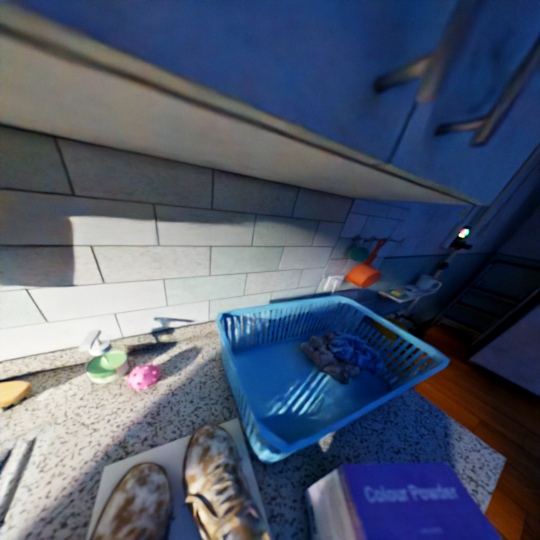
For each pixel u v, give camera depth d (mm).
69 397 366
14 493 261
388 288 1105
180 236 388
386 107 138
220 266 474
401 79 114
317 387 453
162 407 371
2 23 67
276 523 255
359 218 616
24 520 232
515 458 1038
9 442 313
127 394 385
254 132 134
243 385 269
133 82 91
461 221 1045
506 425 1212
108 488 263
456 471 336
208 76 88
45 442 313
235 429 350
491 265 1846
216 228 414
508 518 814
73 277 342
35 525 229
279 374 474
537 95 216
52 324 371
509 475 961
